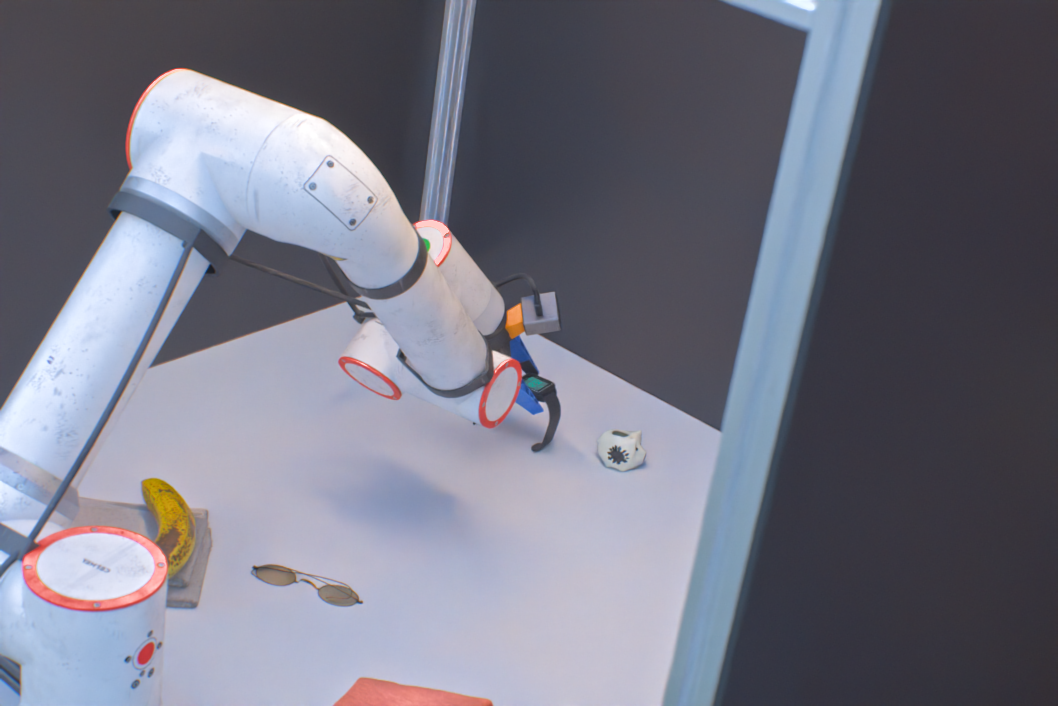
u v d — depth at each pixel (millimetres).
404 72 2381
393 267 1629
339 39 2262
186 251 1551
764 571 902
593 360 2422
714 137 2185
